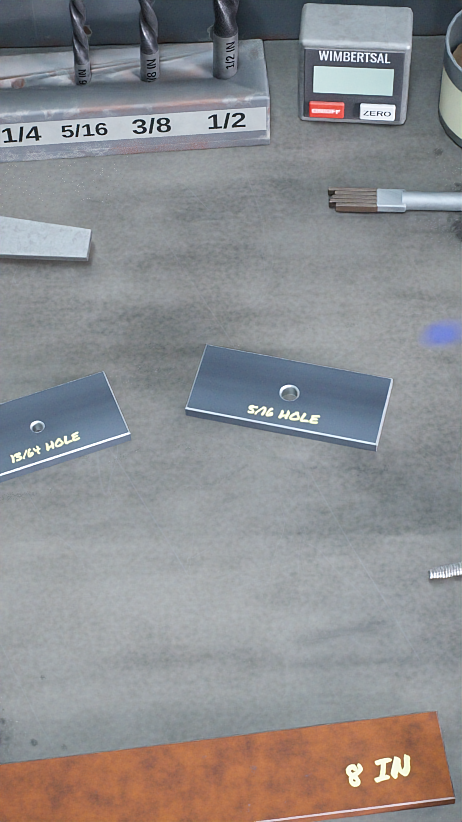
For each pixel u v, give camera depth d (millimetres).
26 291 843
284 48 937
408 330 823
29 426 789
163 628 734
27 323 831
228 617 737
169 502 771
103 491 775
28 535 762
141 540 760
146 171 887
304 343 820
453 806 685
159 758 693
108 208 873
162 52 888
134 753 695
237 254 853
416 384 805
